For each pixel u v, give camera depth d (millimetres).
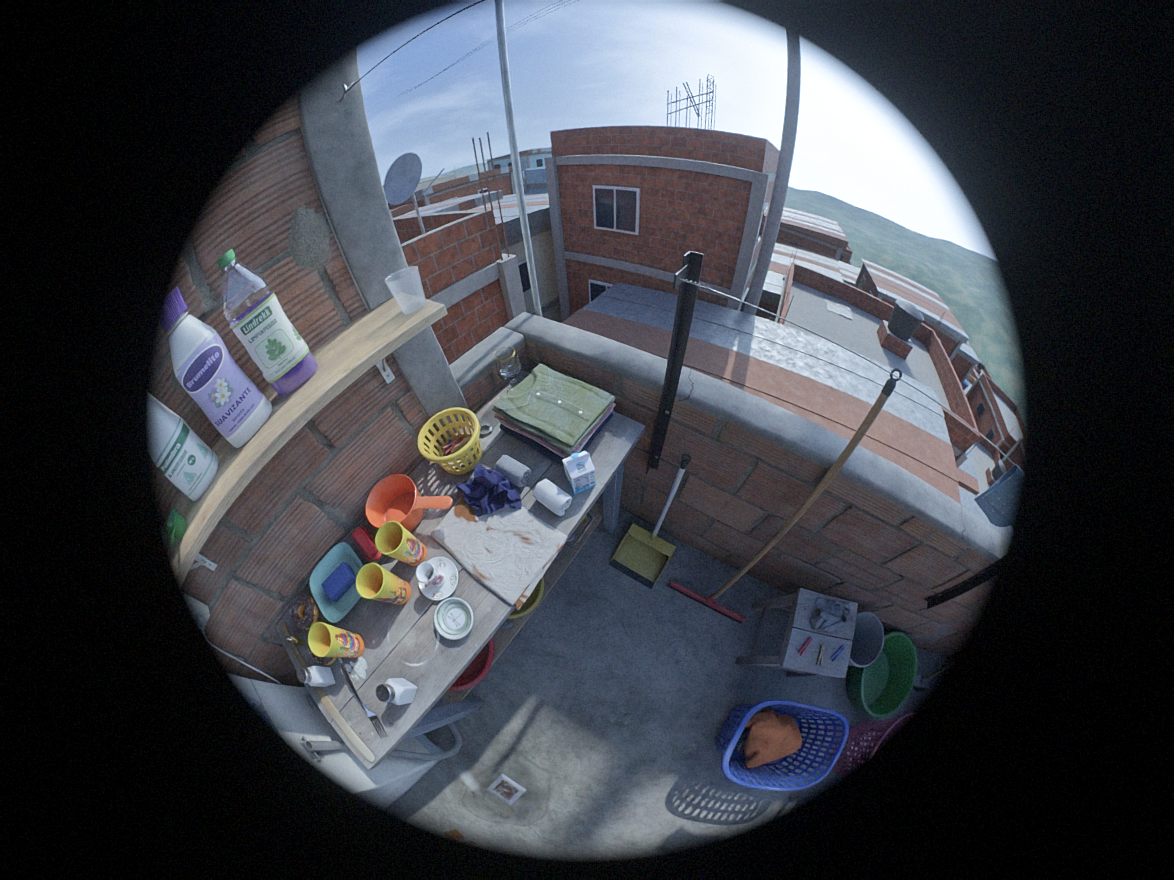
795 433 691
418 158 1914
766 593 1203
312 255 379
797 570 1015
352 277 474
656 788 664
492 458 847
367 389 615
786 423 714
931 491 520
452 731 821
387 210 457
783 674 931
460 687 798
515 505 732
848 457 576
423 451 722
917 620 685
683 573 1321
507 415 814
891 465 595
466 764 735
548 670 1061
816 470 678
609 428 900
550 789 680
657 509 1345
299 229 331
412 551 600
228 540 356
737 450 820
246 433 304
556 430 769
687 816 529
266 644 438
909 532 555
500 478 762
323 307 449
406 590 579
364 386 605
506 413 808
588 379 999
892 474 577
